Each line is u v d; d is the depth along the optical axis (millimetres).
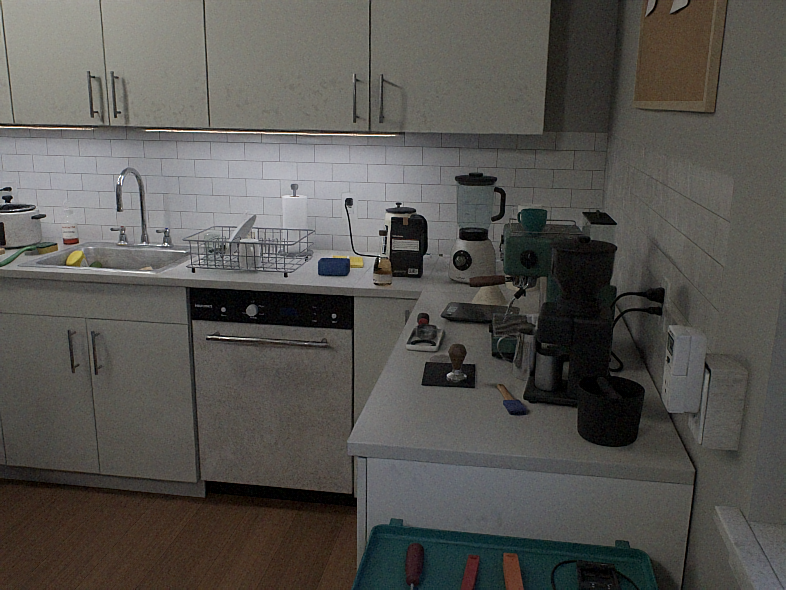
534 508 1405
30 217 3157
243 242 2700
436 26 2628
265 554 2634
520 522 1416
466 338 2058
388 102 2717
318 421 2773
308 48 2713
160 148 3236
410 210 2864
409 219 2718
